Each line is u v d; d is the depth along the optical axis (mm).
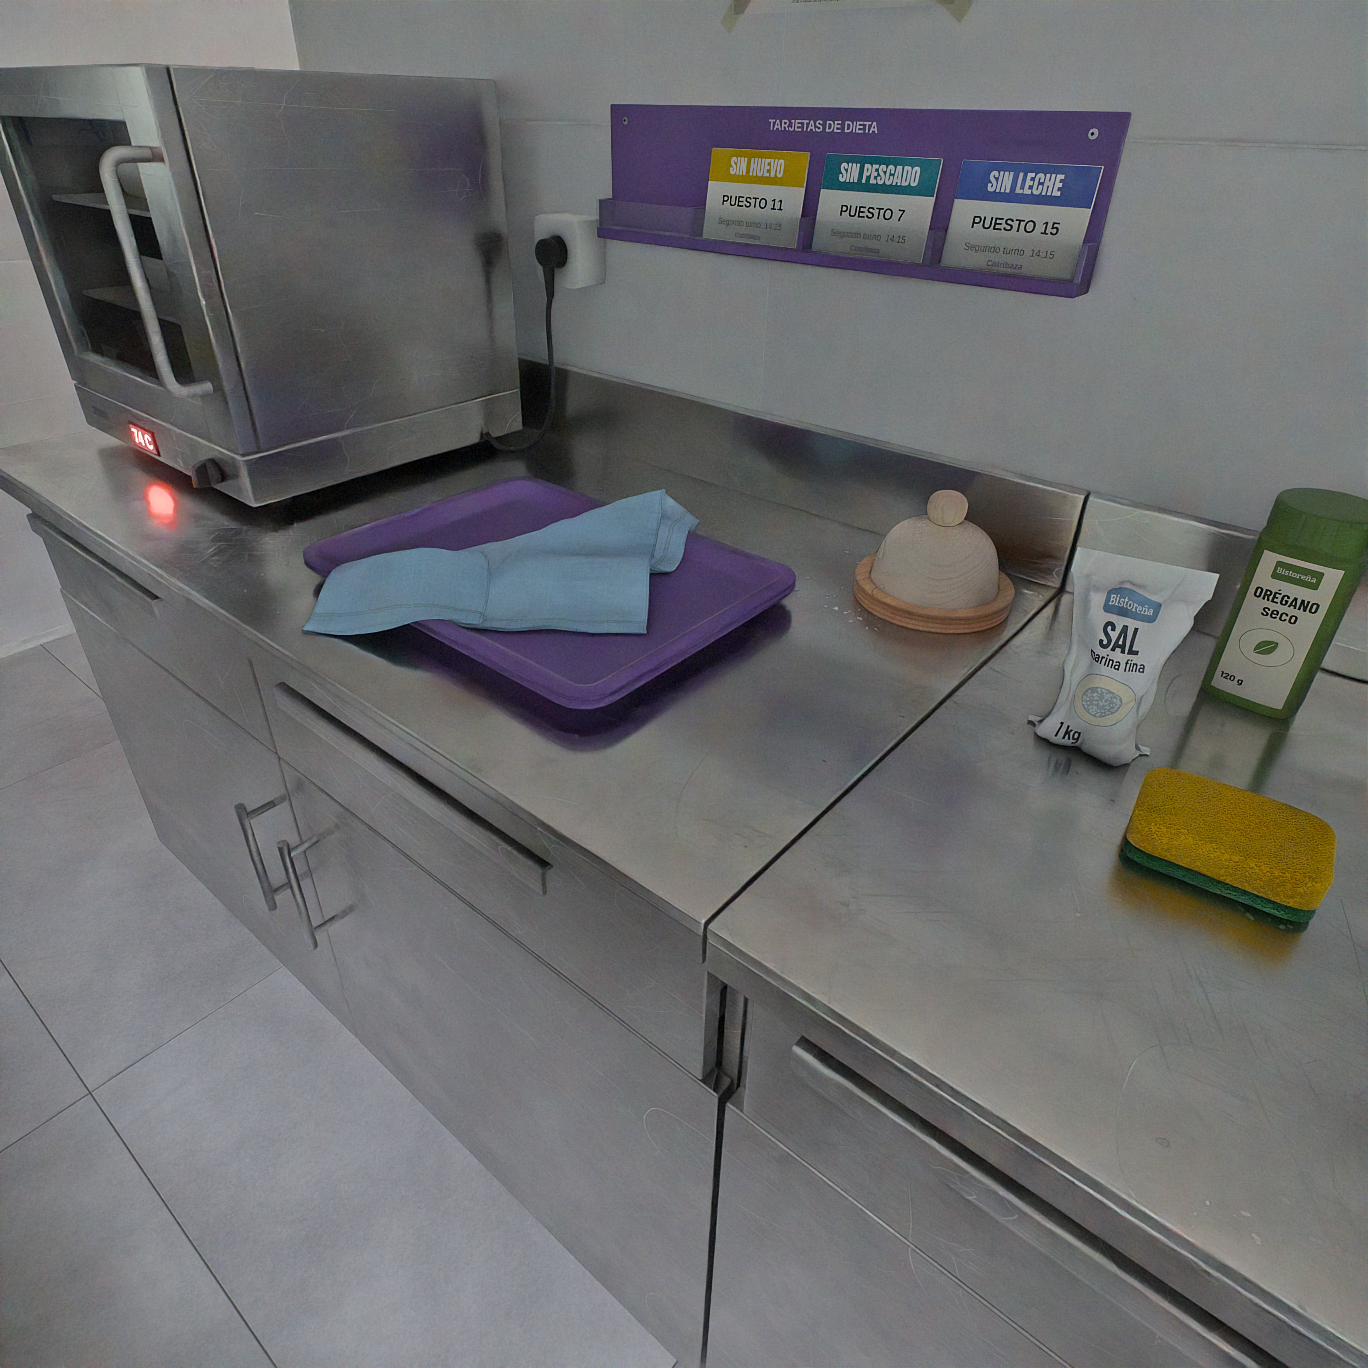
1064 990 486
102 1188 1230
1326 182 667
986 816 605
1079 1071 445
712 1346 861
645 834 585
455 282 1092
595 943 683
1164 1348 460
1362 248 668
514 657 717
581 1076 802
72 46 2074
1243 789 574
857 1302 645
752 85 921
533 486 1051
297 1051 1413
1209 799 566
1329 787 638
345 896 1032
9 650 2408
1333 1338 352
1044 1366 532
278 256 922
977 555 815
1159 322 772
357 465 1078
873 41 830
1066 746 675
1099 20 715
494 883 757
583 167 1102
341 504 1058
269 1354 1070
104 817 1866
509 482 1053
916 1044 456
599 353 1209
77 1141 1285
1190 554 806
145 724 1315
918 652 789
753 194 947
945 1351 596
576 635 780
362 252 989
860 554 963
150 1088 1356
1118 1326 476
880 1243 594
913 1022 467
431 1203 1220
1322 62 642
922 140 826
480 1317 1106
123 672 1276
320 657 765
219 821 1265
